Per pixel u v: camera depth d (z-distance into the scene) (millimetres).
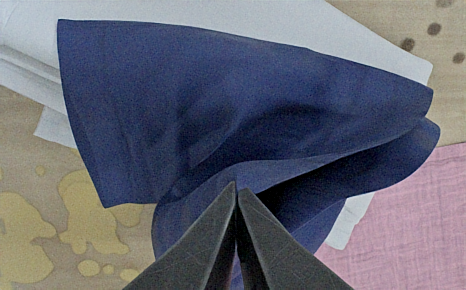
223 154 192
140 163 213
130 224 264
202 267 79
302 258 82
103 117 196
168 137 204
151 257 270
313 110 213
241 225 105
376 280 287
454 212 286
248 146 200
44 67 195
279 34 211
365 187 171
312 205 147
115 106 191
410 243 286
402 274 288
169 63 180
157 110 193
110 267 267
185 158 211
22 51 177
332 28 217
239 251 103
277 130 207
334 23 217
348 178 184
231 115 185
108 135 204
